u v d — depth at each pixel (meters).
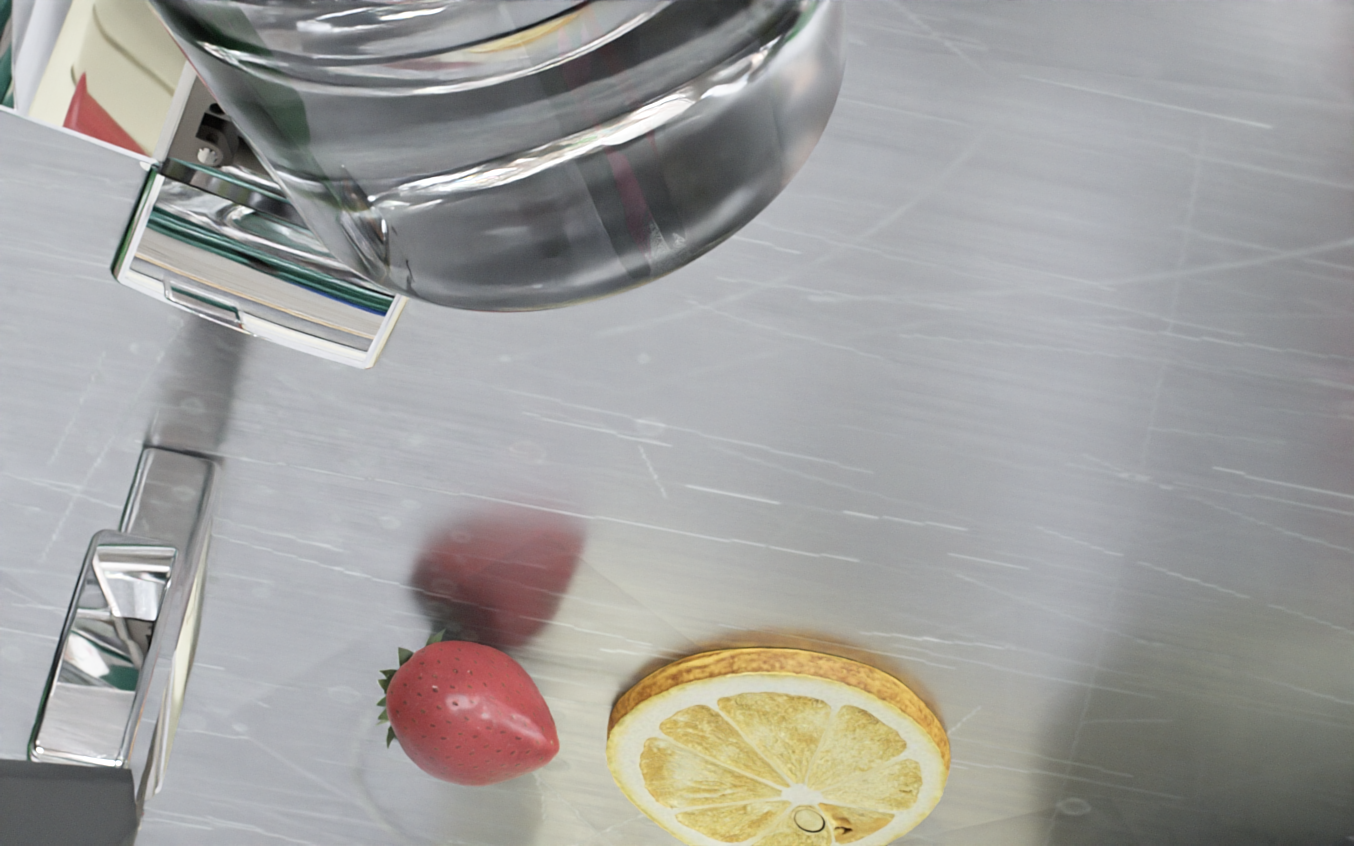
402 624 0.420
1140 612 0.404
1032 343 0.365
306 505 0.401
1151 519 0.389
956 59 0.331
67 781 0.129
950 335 0.365
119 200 0.359
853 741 0.426
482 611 0.416
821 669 0.415
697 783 0.438
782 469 0.387
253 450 0.393
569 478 0.392
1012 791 0.439
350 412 0.386
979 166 0.343
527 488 0.395
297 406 0.386
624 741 0.431
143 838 0.469
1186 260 0.352
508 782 0.448
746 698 0.419
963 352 0.367
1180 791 0.435
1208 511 0.386
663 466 0.389
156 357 0.381
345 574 0.412
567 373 0.376
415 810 0.456
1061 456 0.381
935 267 0.356
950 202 0.348
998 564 0.398
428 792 0.452
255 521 0.405
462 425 0.386
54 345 0.381
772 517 0.395
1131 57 0.329
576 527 0.400
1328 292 0.354
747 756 0.431
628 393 0.378
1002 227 0.350
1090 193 0.345
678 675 0.419
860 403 0.376
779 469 0.387
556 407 0.382
